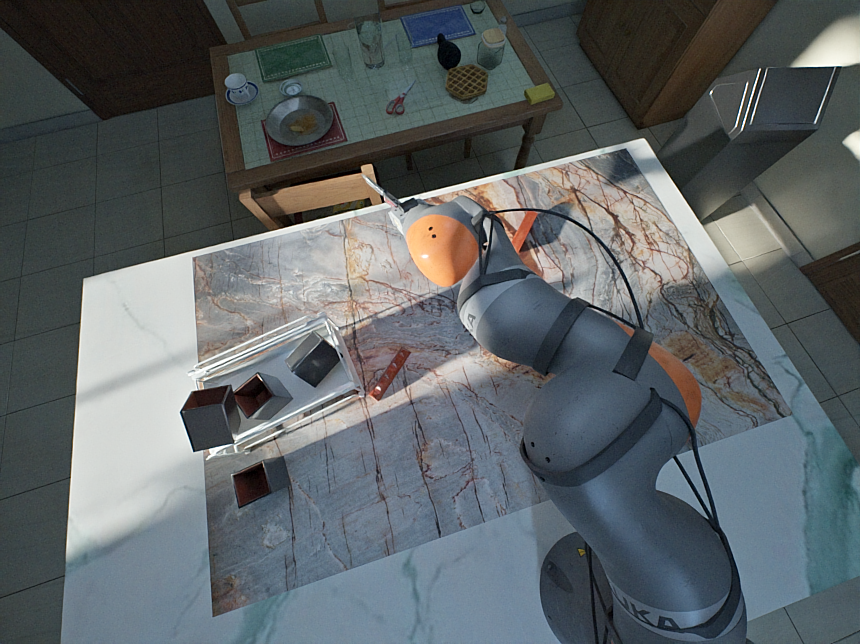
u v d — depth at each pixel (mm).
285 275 1008
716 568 338
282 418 715
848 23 1467
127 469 833
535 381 898
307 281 1001
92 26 1890
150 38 2014
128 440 855
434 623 727
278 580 753
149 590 749
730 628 332
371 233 1056
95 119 2297
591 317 426
